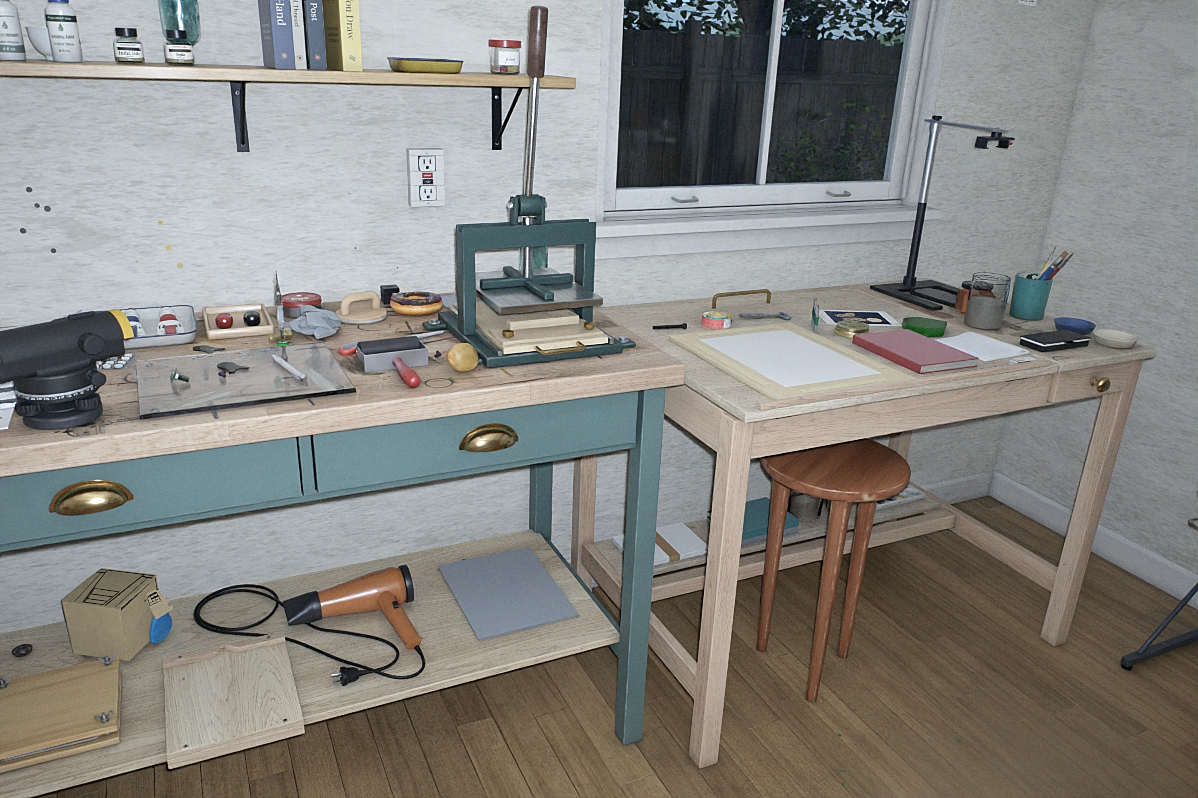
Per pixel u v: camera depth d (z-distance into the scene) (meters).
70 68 1.377
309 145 1.758
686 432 2.415
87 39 1.546
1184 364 2.421
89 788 1.733
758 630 2.198
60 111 1.565
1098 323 2.633
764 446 1.619
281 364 1.449
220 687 1.645
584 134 1.997
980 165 2.541
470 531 2.227
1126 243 2.526
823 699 2.057
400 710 1.969
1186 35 2.311
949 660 2.209
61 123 1.571
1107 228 2.571
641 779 1.809
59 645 1.758
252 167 1.728
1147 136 2.435
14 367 1.165
